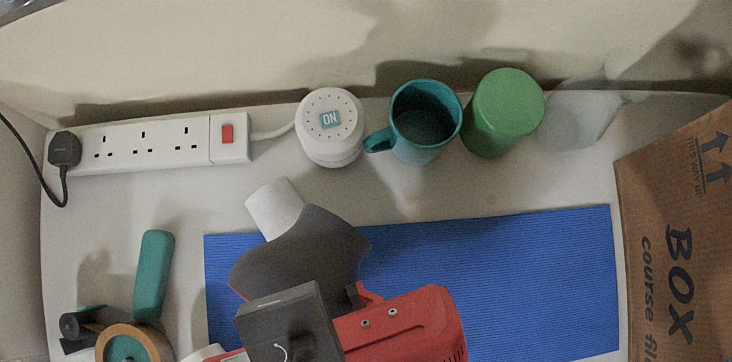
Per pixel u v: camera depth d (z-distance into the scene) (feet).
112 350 1.678
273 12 1.461
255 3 1.396
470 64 1.972
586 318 1.841
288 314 0.691
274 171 1.982
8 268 1.753
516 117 1.652
